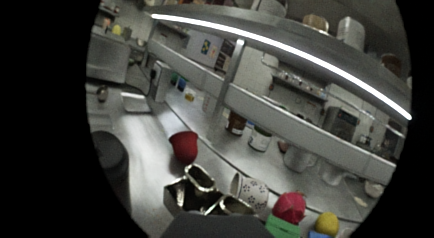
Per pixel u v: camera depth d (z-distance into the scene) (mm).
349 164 302
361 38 258
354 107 377
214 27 518
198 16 446
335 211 291
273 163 566
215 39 6072
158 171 236
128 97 402
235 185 299
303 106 3048
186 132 322
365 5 343
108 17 1171
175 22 741
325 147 348
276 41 370
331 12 2299
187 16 498
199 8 395
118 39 442
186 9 426
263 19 299
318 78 2938
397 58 216
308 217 267
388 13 263
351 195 399
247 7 3958
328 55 267
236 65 505
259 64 3598
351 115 1903
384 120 2037
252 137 646
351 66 237
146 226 97
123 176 83
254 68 3641
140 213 111
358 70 229
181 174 277
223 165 411
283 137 406
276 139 921
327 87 2781
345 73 293
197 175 214
